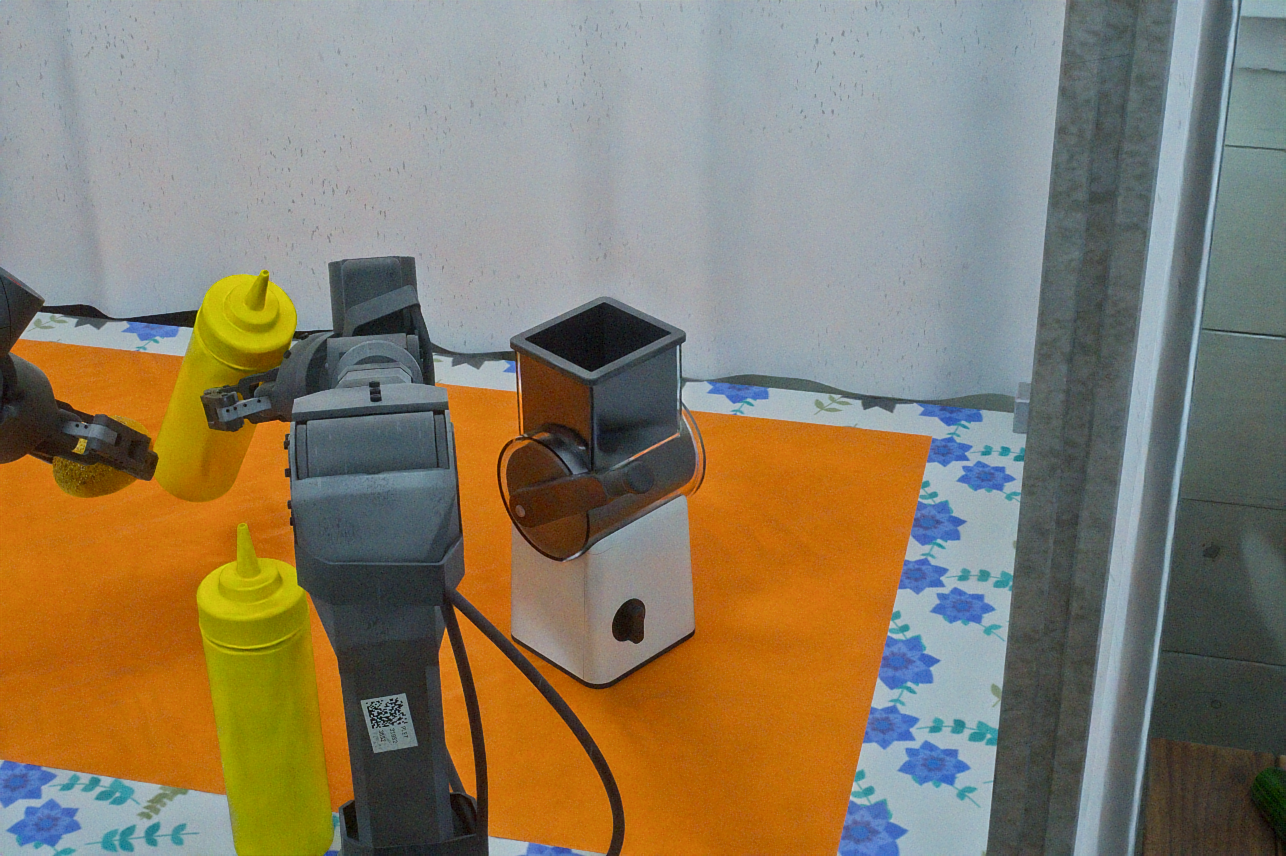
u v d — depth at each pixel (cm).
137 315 215.3
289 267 208.5
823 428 194.1
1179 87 110.2
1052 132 184.2
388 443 104.0
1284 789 192.3
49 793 151.4
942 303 193.3
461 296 204.5
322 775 142.6
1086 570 88.6
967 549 176.8
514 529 161.2
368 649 103.9
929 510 182.1
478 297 204.6
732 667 163.1
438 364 205.8
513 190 199.0
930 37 180.7
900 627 167.4
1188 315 83.3
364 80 197.9
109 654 165.6
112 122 204.6
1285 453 213.3
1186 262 83.3
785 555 176.3
